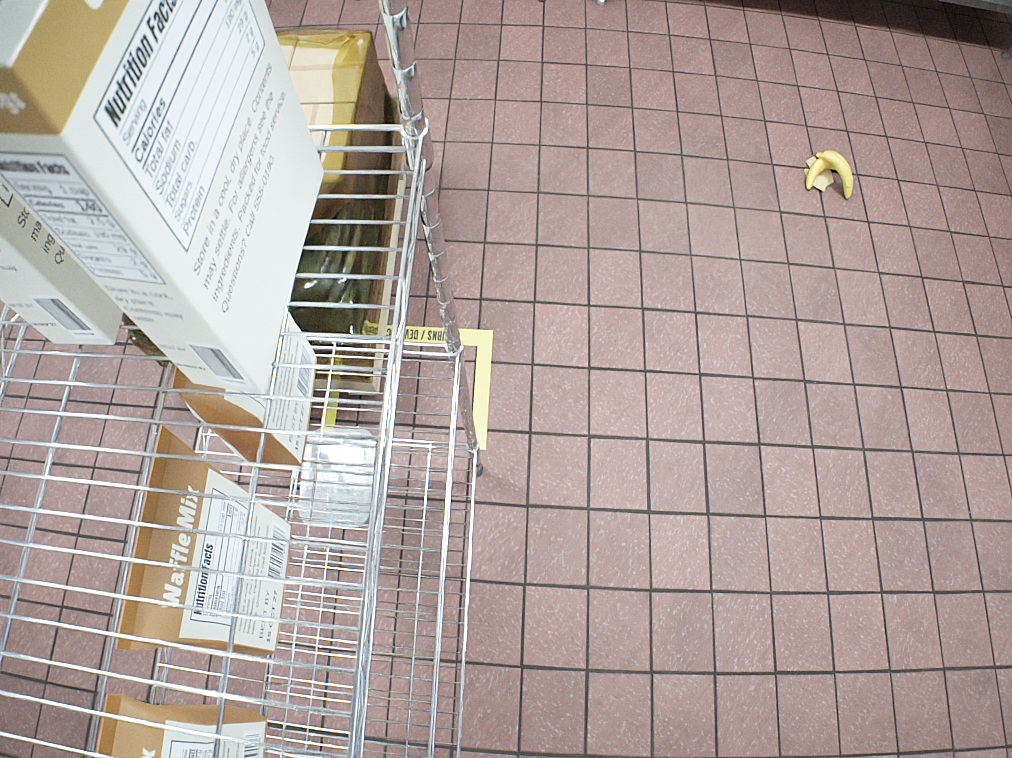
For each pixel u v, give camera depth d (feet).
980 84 6.440
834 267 5.519
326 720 4.210
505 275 5.472
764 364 5.165
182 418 5.015
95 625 4.404
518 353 5.210
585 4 6.754
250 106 1.348
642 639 4.407
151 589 1.860
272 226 1.539
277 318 1.628
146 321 1.306
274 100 1.462
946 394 5.066
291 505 1.494
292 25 6.698
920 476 4.806
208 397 2.165
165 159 1.060
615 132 6.057
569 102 6.204
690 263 5.516
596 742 4.164
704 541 4.651
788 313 5.339
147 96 0.983
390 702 4.260
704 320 5.317
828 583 4.523
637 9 6.727
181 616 1.941
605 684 4.300
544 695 4.278
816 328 5.288
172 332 1.335
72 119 0.818
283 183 1.573
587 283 5.448
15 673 4.260
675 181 5.841
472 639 4.417
